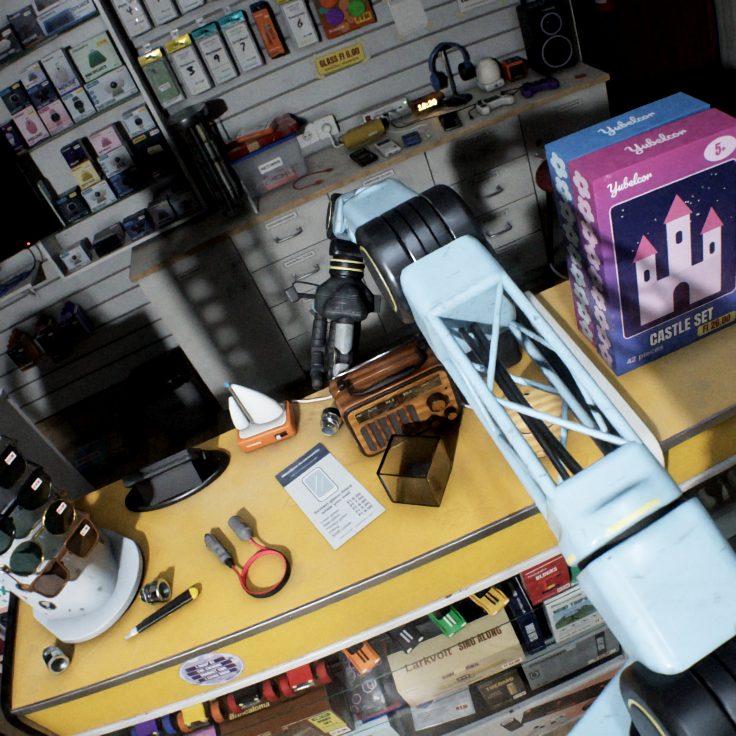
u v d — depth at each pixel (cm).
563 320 118.7
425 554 92.4
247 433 118.4
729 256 95.1
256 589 96.9
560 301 122.7
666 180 84.0
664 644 40.9
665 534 43.9
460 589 101.7
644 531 44.2
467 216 62.9
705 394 96.4
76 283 272.1
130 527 114.9
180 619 96.8
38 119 216.3
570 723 160.5
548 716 151.3
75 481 157.1
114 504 120.7
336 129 261.0
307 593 93.7
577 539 46.4
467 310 60.3
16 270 260.2
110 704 97.2
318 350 116.5
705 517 44.4
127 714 100.3
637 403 99.7
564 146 90.4
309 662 102.3
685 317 100.6
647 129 87.4
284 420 117.8
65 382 298.9
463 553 95.8
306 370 291.5
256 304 262.8
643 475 46.8
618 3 357.7
